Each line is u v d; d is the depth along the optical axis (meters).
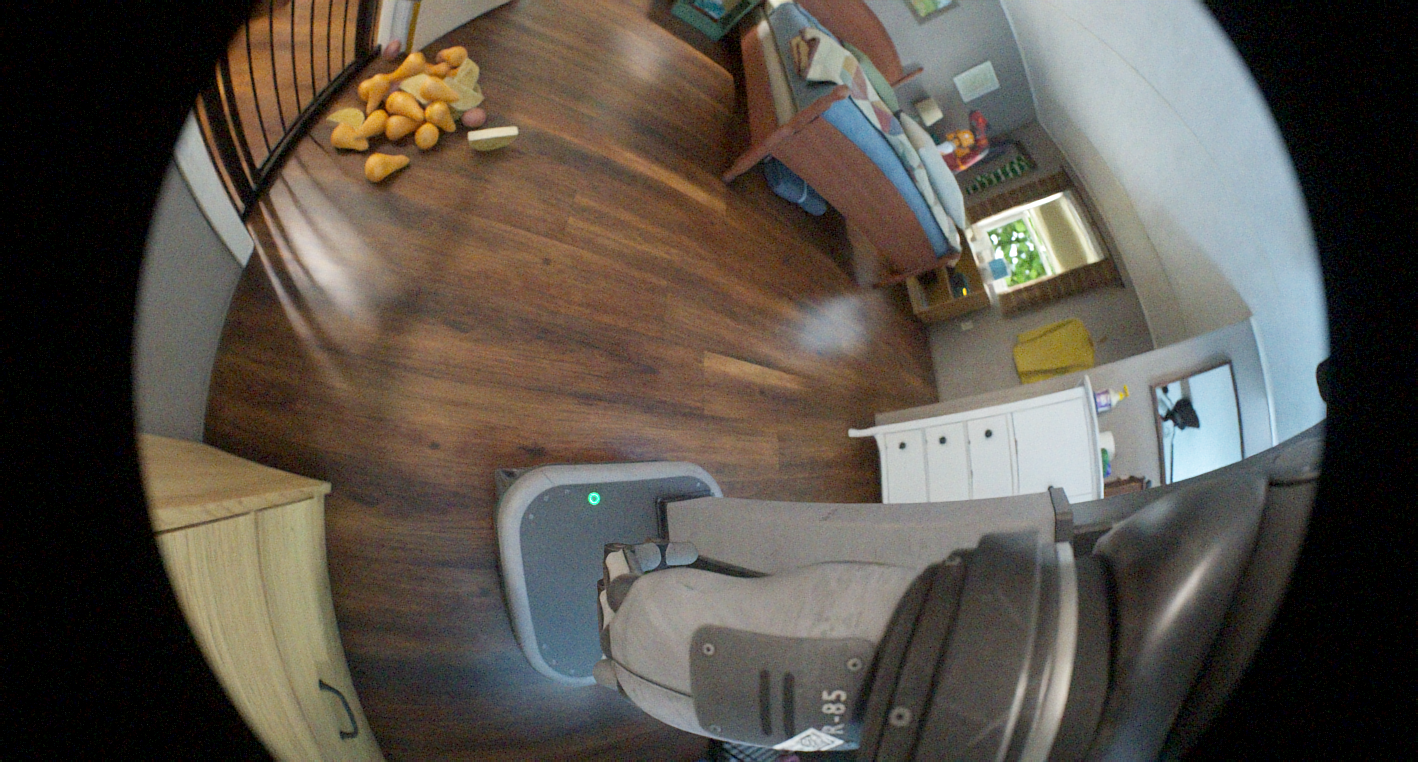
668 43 1.360
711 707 0.052
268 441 0.236
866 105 1.082
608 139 0.966
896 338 2.326
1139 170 0.864
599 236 0.883
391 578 0.370
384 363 0.464
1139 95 0.489
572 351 0.771
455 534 0.495
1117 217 1.453
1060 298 2.012
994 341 2.540
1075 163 1.824
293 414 0.294
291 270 0.301
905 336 2.501
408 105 0.437
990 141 2.586
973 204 2.777
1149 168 0.747
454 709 0.331
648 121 1.115
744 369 1.159
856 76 1.002
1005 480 0.970
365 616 0.295
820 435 1.380
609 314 0.860
